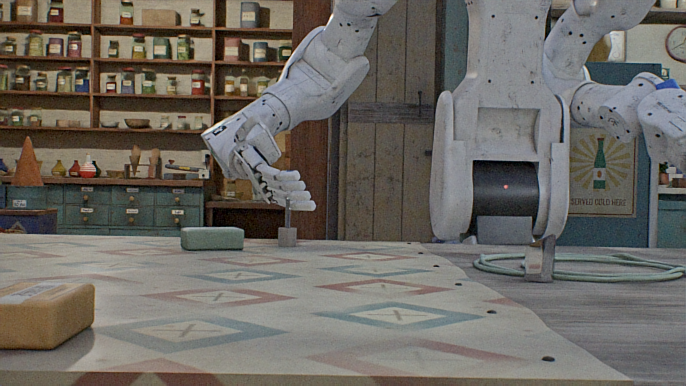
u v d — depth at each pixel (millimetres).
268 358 427
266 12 5665
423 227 3445
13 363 405
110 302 600
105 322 520
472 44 1352
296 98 1468
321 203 3854
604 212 3670
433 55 3429
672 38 5523
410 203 3443
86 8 5638
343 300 634
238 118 1332
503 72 1306
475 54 1329
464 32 3359
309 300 630
